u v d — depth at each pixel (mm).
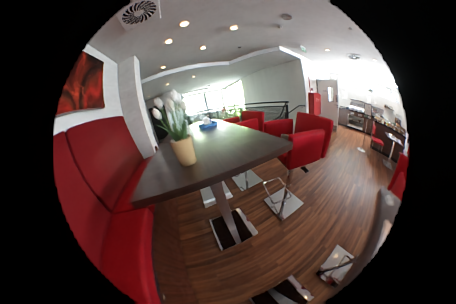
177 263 524
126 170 939
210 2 382
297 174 1582
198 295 281
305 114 815
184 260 653
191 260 664
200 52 1884
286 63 2690
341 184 1041
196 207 1362
